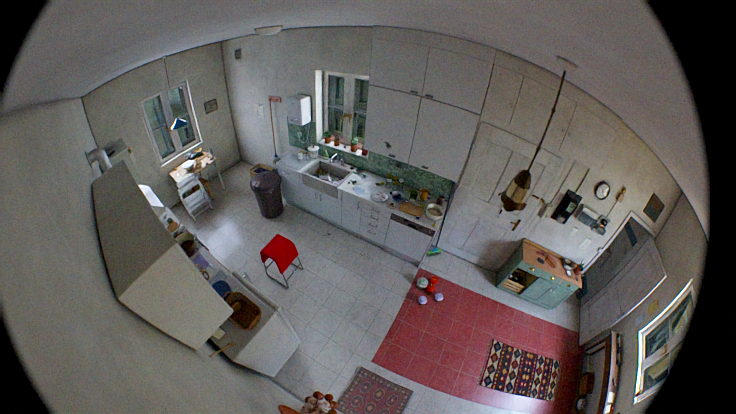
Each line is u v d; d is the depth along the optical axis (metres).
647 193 0.915
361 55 2.372
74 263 0.268
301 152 3.554
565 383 1.414
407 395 1.858
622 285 1.364
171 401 0.269
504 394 1.649
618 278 1.522
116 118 2.166
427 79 1.898
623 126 0.960
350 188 3.076
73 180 0.504
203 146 4.112
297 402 1.578
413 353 2.255
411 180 3.081
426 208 2.711
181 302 0.699
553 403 1.259
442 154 2.286
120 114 2.209
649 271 0.814
